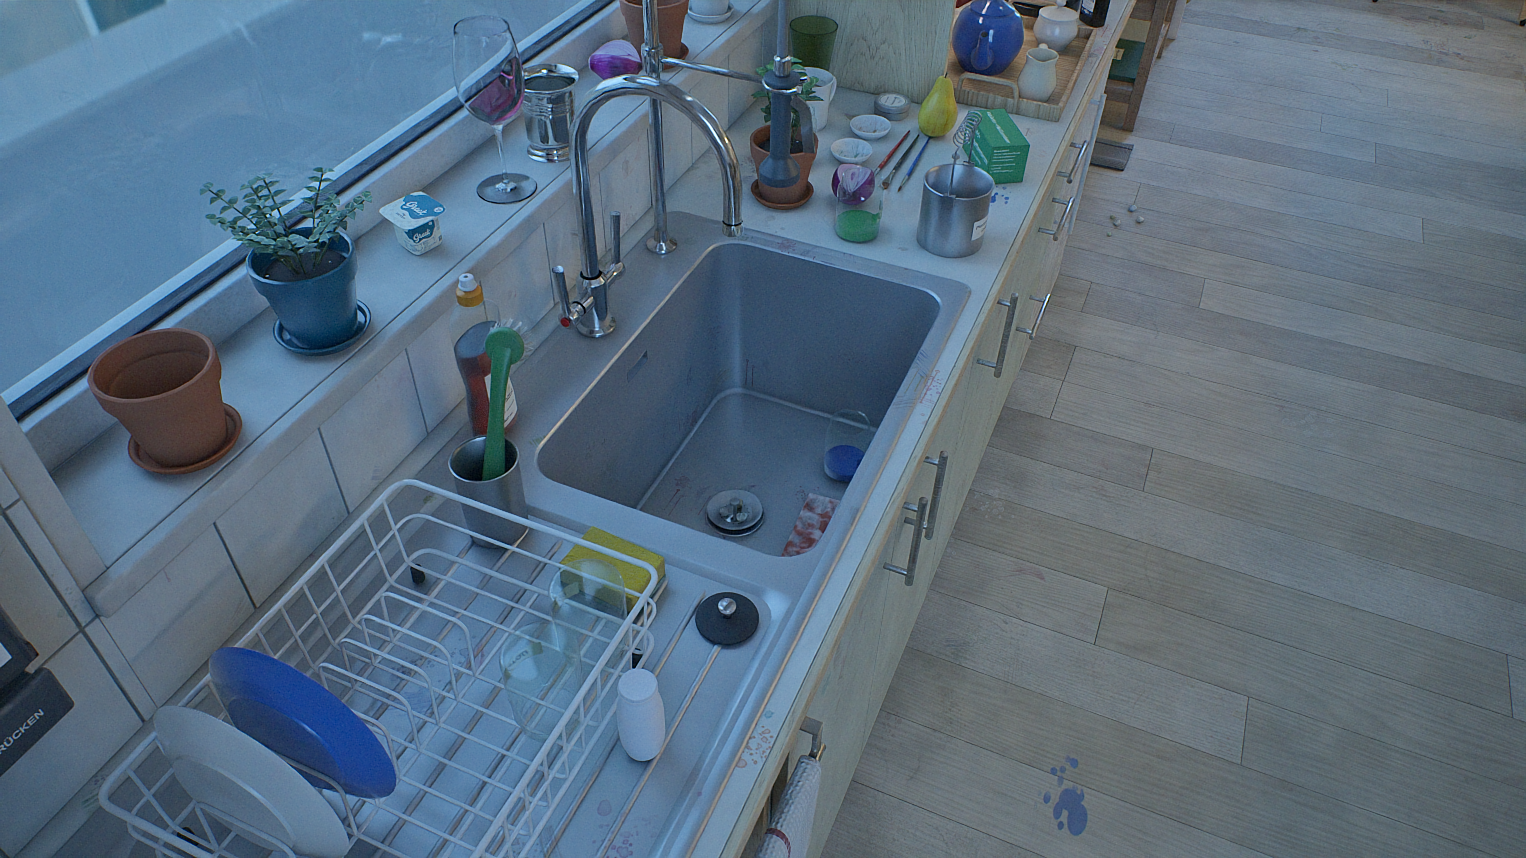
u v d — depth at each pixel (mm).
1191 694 2141
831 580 1184
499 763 1017
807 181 1790
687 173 1830
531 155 1496
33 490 860
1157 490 2558
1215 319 3064
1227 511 2511
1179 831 1928
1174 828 1932
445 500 1266
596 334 1485
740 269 1706
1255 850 1906
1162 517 2493
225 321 1177
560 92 1422
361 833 964
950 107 1893
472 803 987
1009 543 2426
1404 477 2606
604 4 1750
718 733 1040
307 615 1132
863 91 2069
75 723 957
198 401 989
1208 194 3577
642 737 981
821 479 1706
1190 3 4804
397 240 1338
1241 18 4688
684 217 1721
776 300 1717
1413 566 2398
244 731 913
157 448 1011
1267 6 4795
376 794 917
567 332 1496
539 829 943
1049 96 2029
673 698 1074
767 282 1702
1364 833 1932
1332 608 2307
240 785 812
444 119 1456
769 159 1471
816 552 1210
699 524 1630
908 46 1976
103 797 850
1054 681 2157
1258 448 2672
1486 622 2287
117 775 866
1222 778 2007
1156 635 2246
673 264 1624
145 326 1105
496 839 960
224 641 1105
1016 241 1693
